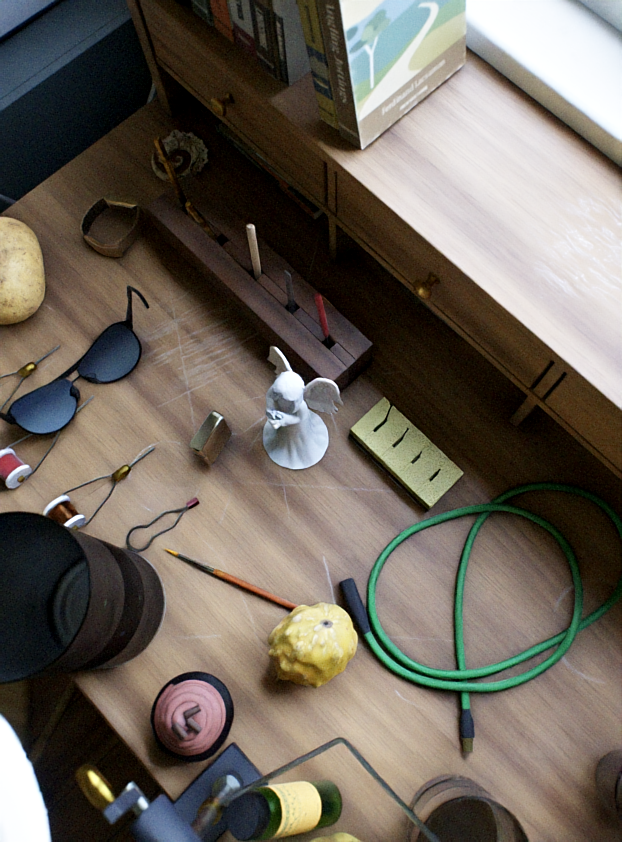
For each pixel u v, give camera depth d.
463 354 0.699
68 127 0.925
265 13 0.509
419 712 0.604
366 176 0.542
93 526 0.648
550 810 0.583
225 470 0.664
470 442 0.673
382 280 0.722
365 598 0.631
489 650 0.619
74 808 1.259
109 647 0.511
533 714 0.604
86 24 0.871
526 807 0.583
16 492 0.657
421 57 0.524
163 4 0.589
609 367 0.498
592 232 0.529
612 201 0.537
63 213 0.743
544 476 0.664
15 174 0.916
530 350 0.544
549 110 0.558
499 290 0.515
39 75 0.849
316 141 0.551
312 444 0.660
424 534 0.648
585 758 0.594
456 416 0.681
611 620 0.627
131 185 0.753
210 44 0.577
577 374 0.500
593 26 0.555
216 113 0.626
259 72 0.569
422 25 0.503
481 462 0.668
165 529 0.645
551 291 0.515
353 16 0.451
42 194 0.749
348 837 0.542
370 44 0.478
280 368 0.578
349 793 0.586
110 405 0.682
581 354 0.500
